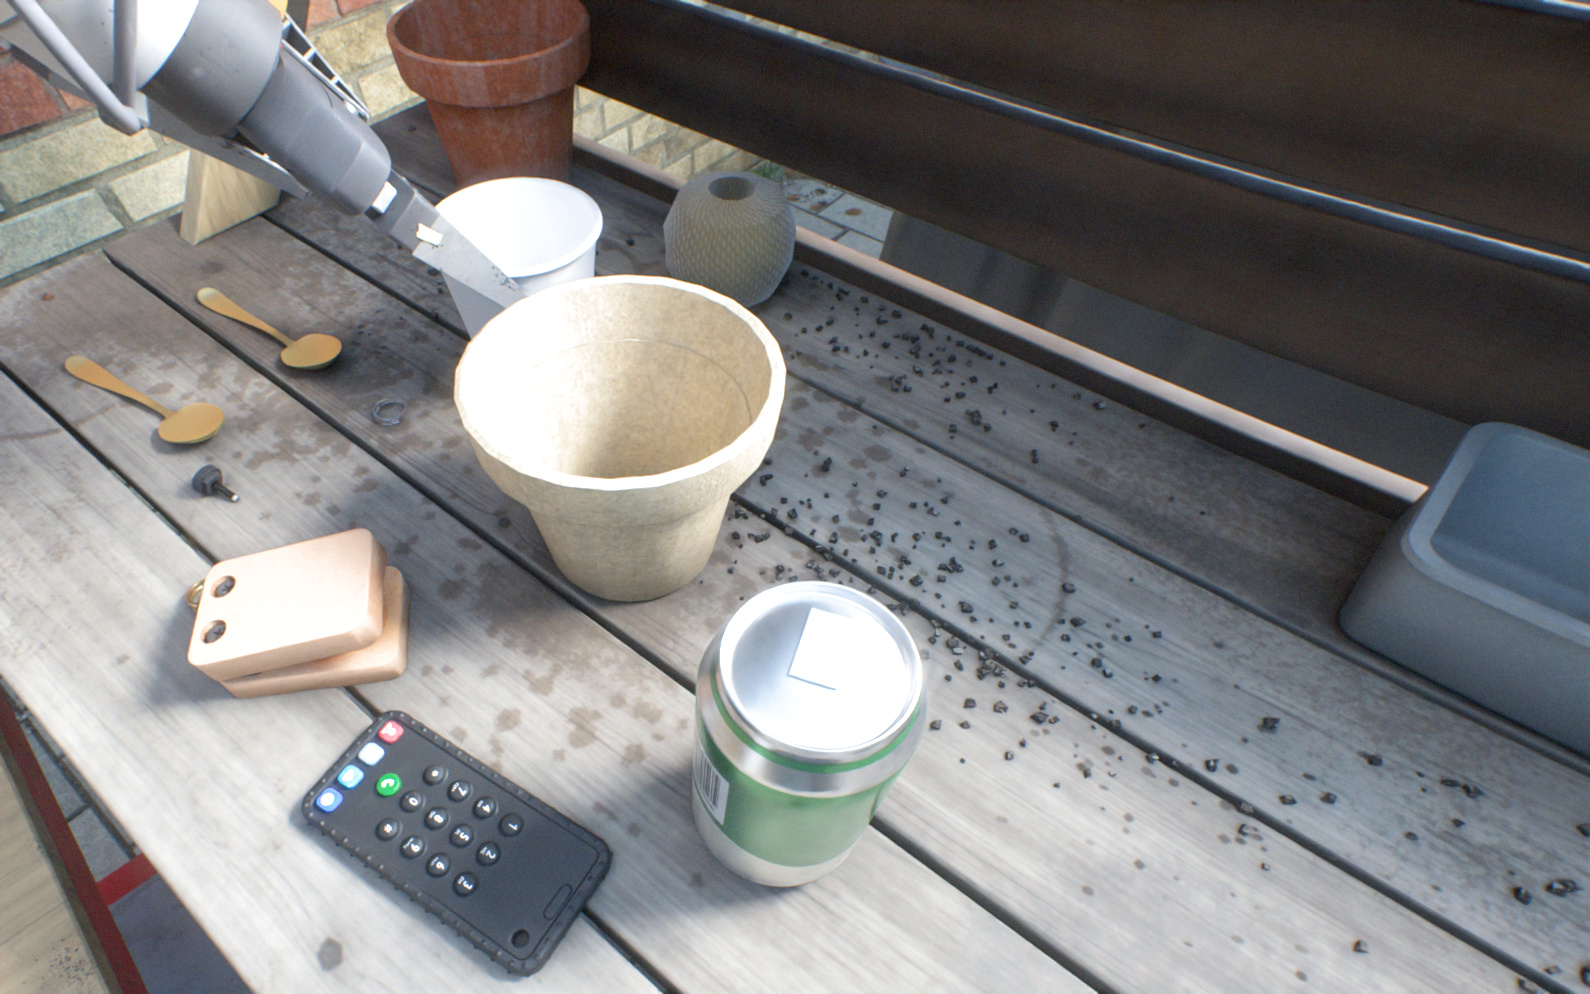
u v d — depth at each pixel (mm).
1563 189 320
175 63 251
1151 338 1242
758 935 288
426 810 308
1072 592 370
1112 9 370
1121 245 431
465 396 298
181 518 407
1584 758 322
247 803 319
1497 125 320
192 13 237
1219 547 385
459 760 320
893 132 472
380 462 443
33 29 196
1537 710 318
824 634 218
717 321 334
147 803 320
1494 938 285
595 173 596
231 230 559
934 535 392
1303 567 377
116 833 1249
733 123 541
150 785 324
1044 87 407
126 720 341
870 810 233
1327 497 402
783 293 507
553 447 374
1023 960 282
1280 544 386
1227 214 391
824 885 298
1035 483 411
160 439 440
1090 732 331
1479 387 374
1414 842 304
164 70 252
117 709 344
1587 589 355
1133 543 388
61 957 414
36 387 467
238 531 401
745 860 269
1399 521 370
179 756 331
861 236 2157
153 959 903
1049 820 310
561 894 289
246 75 262
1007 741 329
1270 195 377
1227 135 372
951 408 444
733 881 299
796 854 251
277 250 544
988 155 445
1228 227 394
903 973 280
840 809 217
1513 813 310
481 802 307
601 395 373
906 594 373
